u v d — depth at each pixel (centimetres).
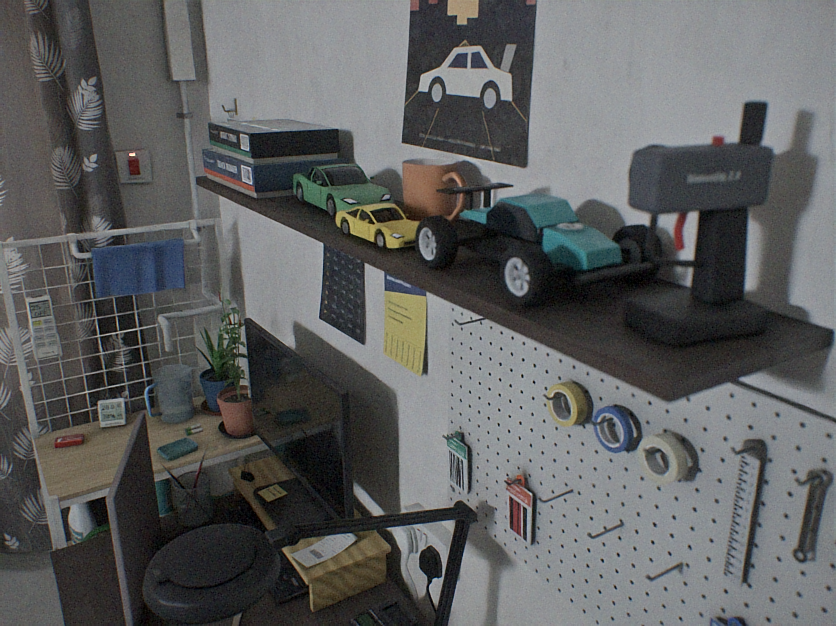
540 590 114.5
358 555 149.1
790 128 67.7
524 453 107.8
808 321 69.5
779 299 71.6
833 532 69.0
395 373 142.9
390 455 151.3
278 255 185.7
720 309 64.8
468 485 122.9
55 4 176.2
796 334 66.2
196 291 223.2
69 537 212.8
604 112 86.1
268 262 192.9
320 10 142.2
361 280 147.7
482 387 114.1
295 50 155.1
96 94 183.4
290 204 126.8
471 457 120.5
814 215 67.3
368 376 153.5
